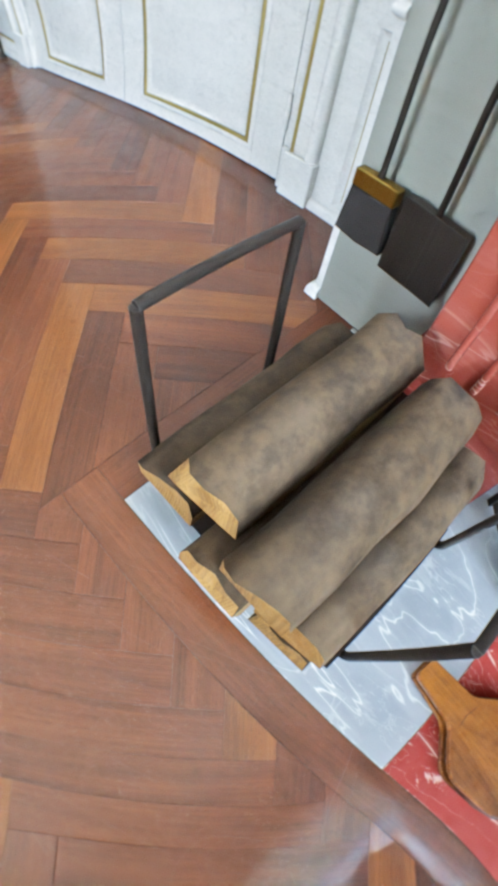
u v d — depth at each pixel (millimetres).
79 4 1094
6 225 949
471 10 368
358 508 435
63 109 1264
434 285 641
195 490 456
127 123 1215
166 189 1046
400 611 657
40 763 505
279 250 975
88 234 947
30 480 689
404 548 494
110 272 898
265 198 1064
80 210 986
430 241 596
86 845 457
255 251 965
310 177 974
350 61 691
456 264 601
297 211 1052
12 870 433
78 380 777
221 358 826
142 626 614
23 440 717
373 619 649
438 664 597
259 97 971
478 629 651
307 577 402
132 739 541
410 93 452
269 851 478
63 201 1000
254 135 1043
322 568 407
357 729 573
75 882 435
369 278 784
